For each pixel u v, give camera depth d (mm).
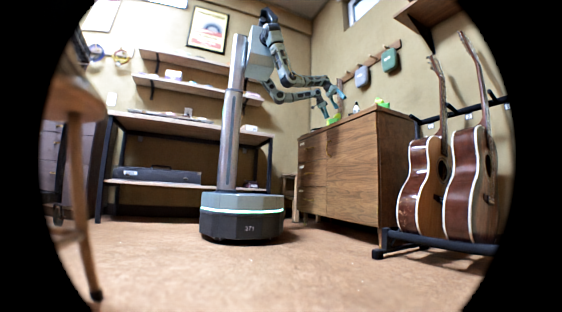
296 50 2616
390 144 1136
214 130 1674
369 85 1719
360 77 1726
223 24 2240
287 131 2417
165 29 1992
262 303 511
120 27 1810
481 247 560
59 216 949
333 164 1416
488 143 720
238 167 2134
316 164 1605
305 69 2634
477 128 699
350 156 1272
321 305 508
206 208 1138
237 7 2311
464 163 716
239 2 2330
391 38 1523
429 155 865
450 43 1094
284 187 2252
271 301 524
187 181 1561
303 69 2621
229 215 1056
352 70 1905
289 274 716
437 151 897
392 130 1158
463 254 882
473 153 688
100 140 1397
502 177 818
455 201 658
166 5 2018
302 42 2673
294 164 2401
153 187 1801
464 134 730
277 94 1632
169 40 1999
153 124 1560
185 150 1950
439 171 1035
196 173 1594
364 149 1173
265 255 923
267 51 1353
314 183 1604
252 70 1441
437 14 1086
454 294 503
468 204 613
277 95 1631
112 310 385
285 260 866
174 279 607
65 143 967
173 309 444
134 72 1835
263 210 1099
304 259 888
